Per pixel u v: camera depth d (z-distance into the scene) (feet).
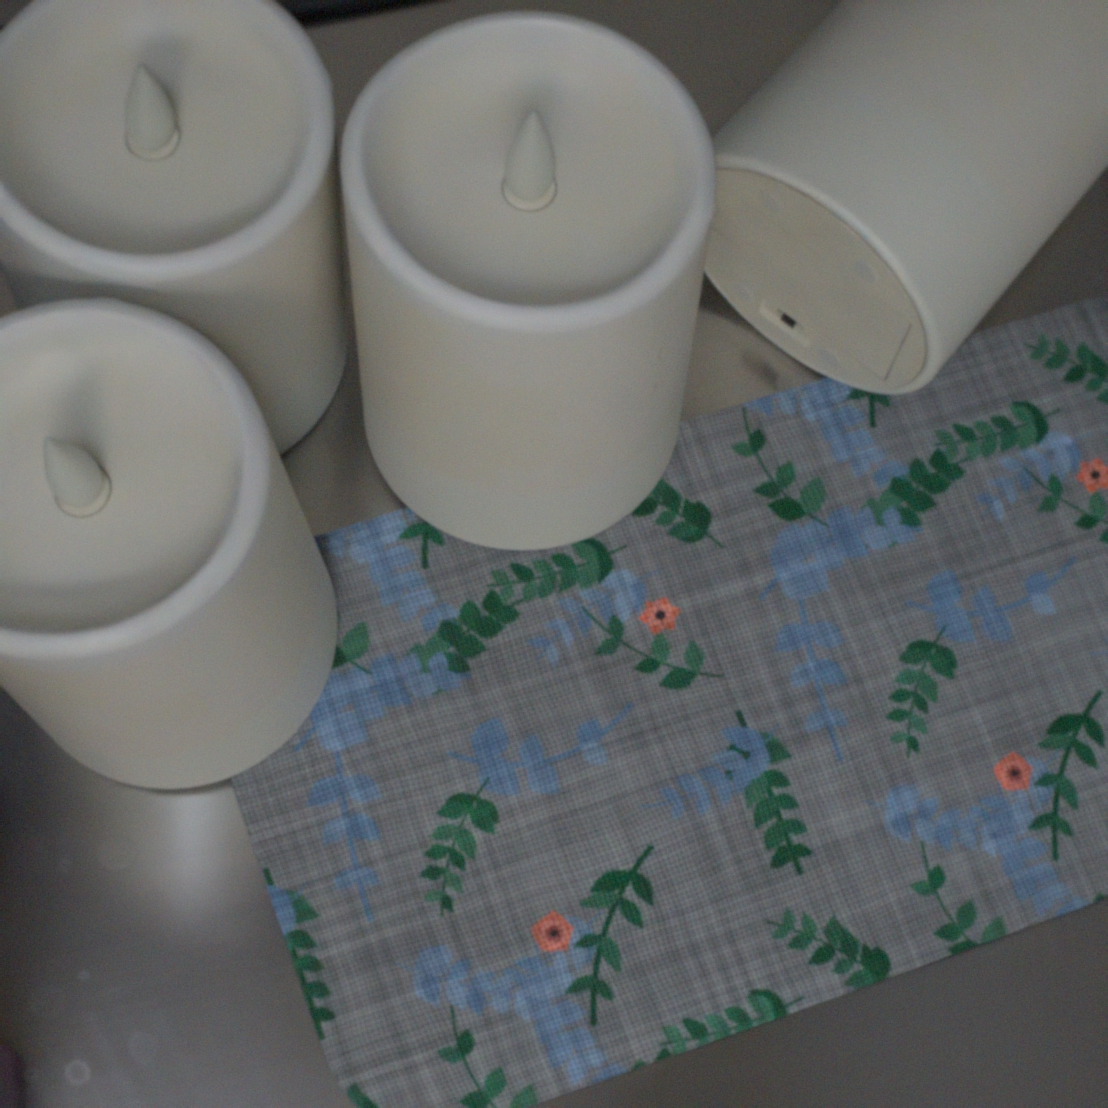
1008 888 1.932
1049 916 1.928
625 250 1.661
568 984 1.889
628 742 1.945
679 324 1.726
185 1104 1.855
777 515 2.007
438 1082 1.862
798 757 1.951
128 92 1.623
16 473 1.601
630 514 1.999
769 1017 1.892
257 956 1.890
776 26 2.150
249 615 1.630
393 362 1.746
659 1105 1.879
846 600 1.990
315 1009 1.871
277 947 1.893
